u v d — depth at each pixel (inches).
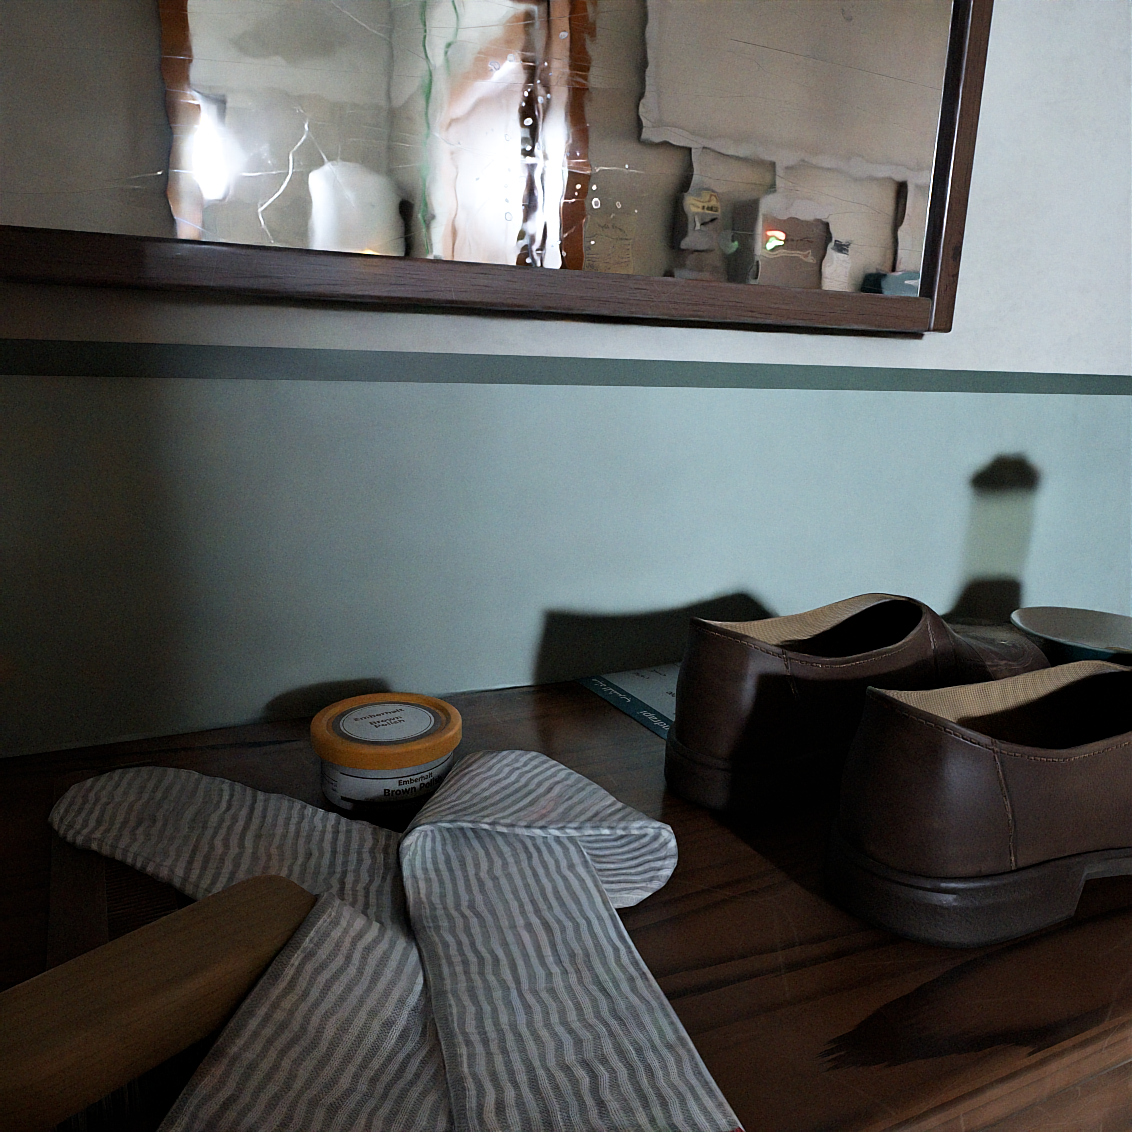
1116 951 12.37
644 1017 10.56
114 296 16.34
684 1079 9.68
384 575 19.69
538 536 21.09
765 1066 10.14
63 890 12.65
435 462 19.62
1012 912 12.29
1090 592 30.51
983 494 27.21
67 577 17.02
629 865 13.72
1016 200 25.17
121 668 17.79
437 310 18.91
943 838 11.96
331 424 18.48
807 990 11.39
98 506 16.98
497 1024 10.17
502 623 21.19
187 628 18.16
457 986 10.59
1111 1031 11.11
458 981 10.67
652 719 19.69
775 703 15.20
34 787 15.85
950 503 26.69
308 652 19.34
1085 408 28.33
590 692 21.21
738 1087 9.83
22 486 16.37
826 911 13.05
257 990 9.68
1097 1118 12.46
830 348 23.54
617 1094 9.45
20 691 17.11
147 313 16.63
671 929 12.51
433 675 20.72
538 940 11.72
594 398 20.92
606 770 17.25
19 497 16.39
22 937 11.89
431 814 13.57
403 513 19.56
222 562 18.17
